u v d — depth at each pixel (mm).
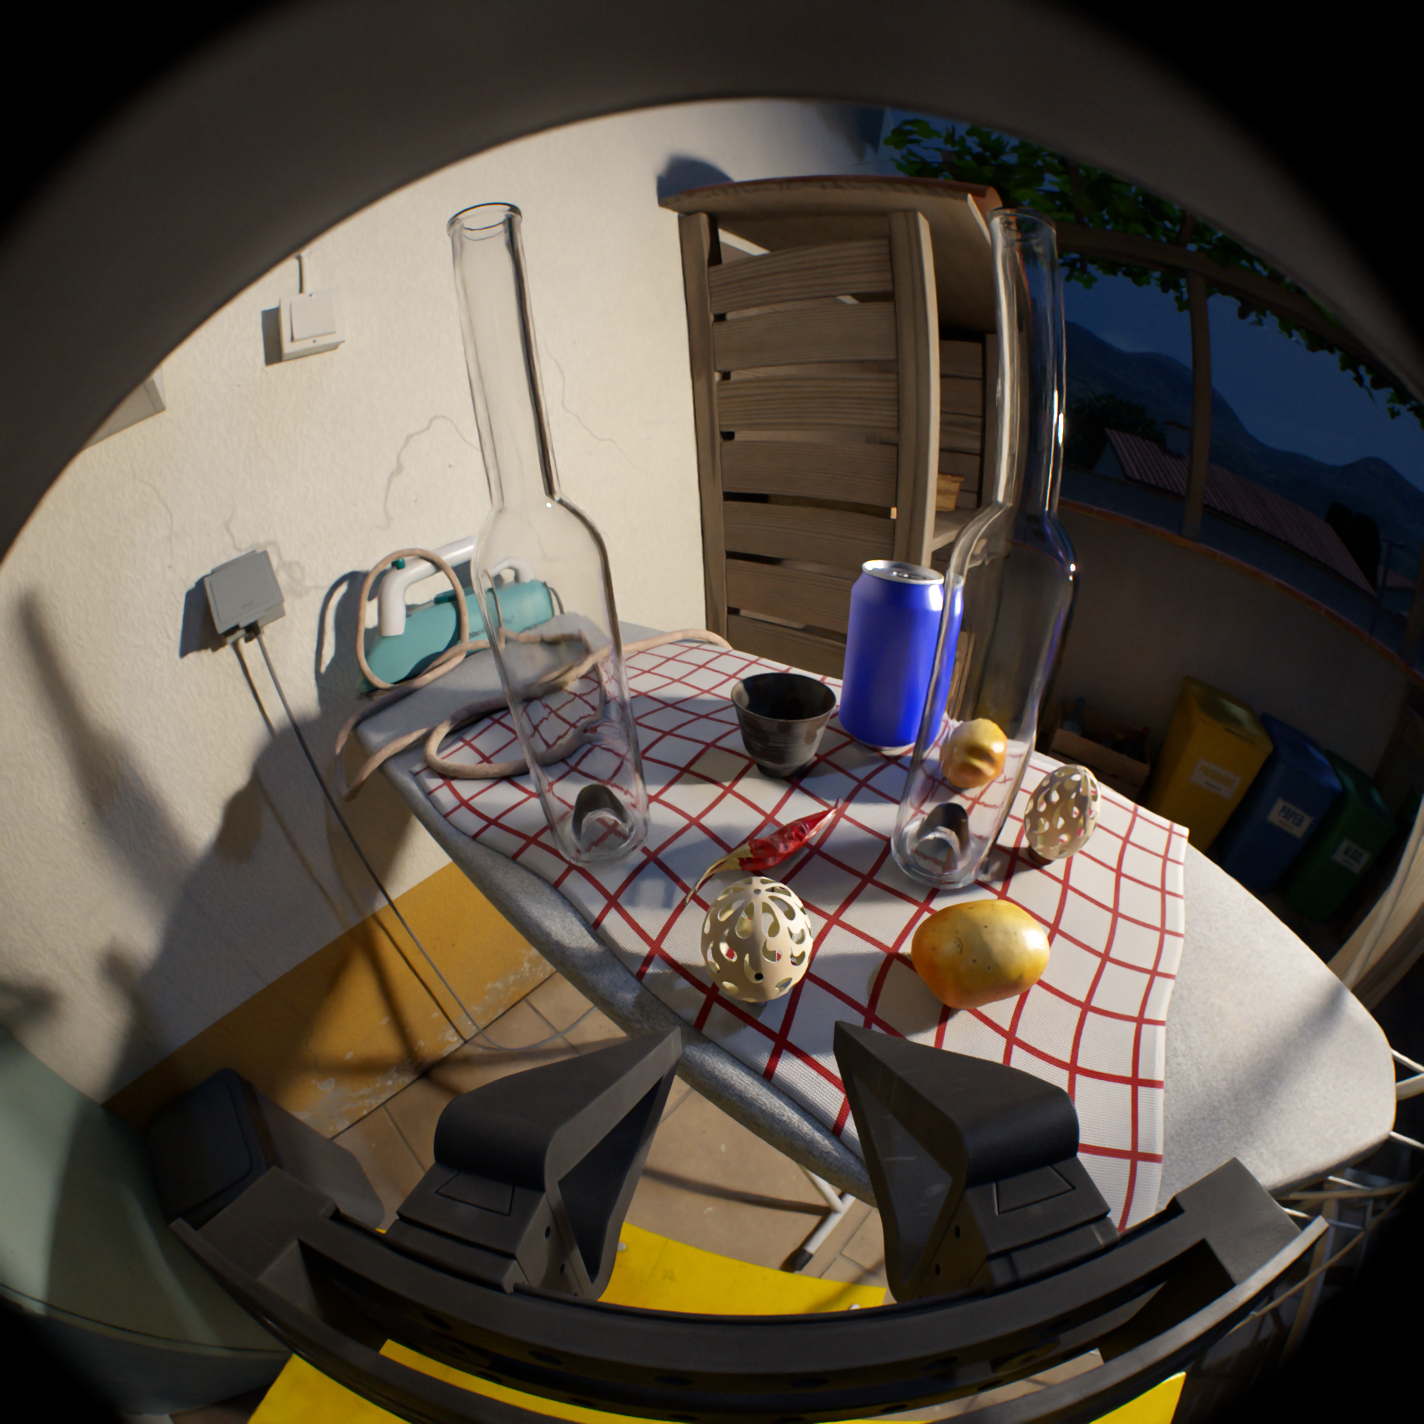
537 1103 66
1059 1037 151
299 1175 452
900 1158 73
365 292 358
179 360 235
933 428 588
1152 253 473
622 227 535
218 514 368
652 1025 192
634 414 752
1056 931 195
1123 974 163
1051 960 183
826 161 706
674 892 249
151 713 375
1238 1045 104
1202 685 1057
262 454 378
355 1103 775
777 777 317
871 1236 579
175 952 447
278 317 299
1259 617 875
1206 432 769
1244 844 913
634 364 703
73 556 232
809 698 320
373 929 728
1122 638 1388
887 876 243
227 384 300
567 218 468
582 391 662
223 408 312
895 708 303
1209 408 706
